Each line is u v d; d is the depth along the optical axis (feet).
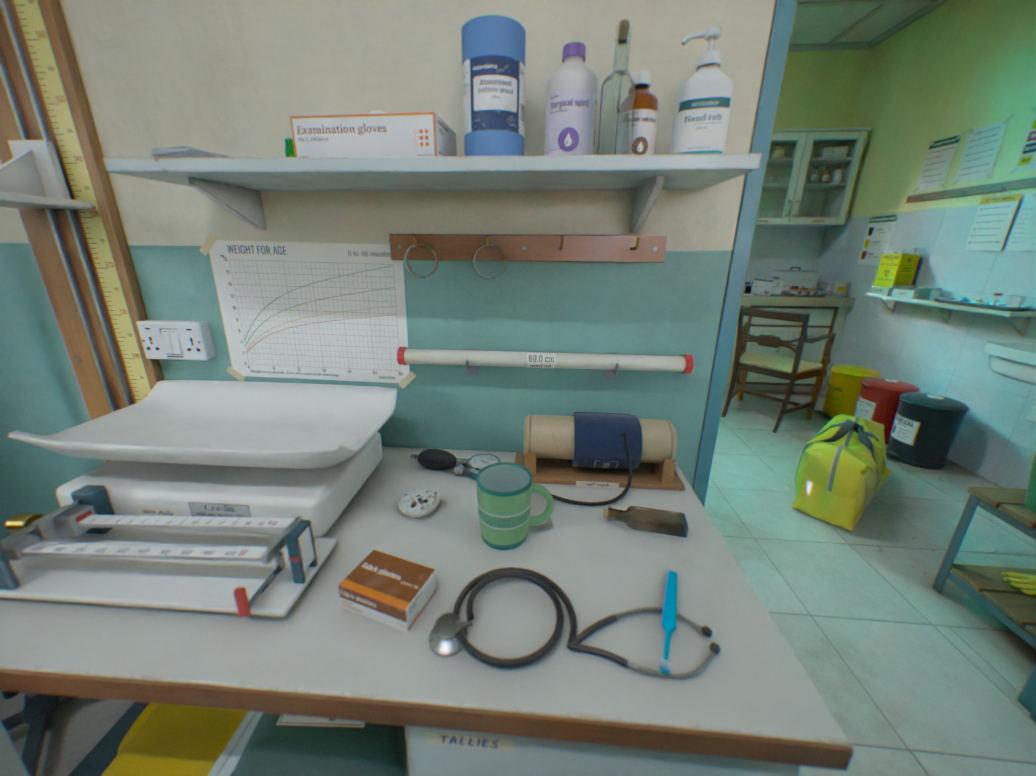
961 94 8.409
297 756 2.003
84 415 3.308
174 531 2.105
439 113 2.442
